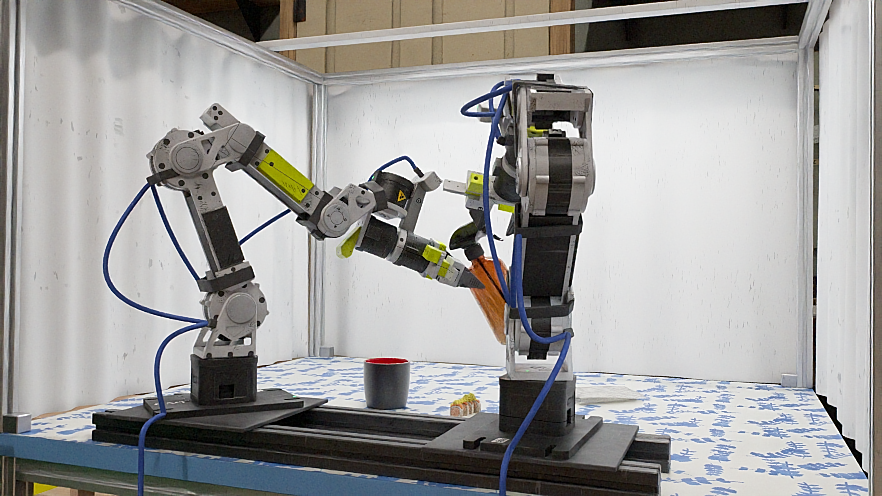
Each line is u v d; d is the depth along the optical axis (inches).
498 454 35.42
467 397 53.14
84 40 54.34
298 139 81.02
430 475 37.21
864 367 43.29
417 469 37.45
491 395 60.57
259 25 125.82
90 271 54.82
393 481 37.41
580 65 72.79
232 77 69.97
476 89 78.15
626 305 72.58
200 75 66.28
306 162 81.91
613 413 54.16
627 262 72.65
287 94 78.73
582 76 74.25
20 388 49.53
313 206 47.27
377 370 54.25
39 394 51.34
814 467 40.72
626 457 39.90
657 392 62.80
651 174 71.91
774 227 68.43
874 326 30.39
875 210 30.44
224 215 44.56
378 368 54.23
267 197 75.51
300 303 81.35
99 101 55.18
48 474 45.67
